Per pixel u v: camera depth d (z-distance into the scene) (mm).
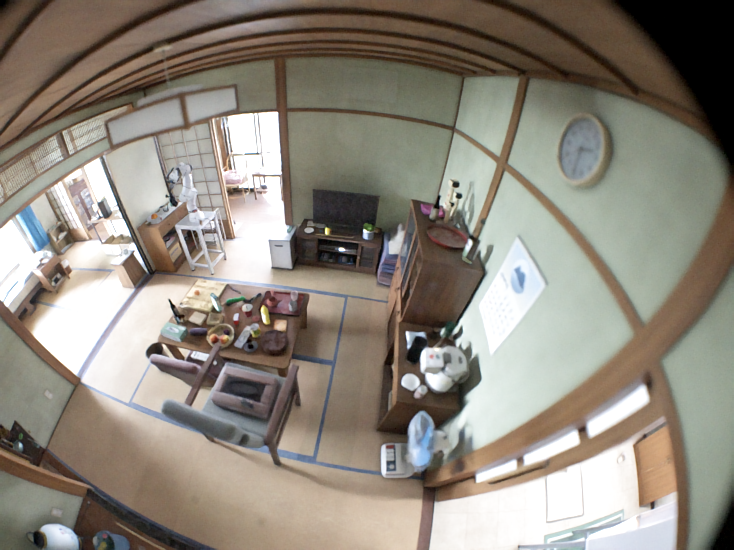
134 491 1755
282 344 2083
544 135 739
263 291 2570
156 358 1924
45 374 1900
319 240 3300
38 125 1034
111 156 2127
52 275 3453
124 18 257
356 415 2254
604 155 390
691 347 170
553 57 325
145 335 2807
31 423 1679
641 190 290
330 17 631
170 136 2673
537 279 946
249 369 2032
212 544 1565
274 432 1559
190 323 2328
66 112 1158
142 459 1944
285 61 1832
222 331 2262
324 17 634
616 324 474
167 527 1606
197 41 795
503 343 1220
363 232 3046
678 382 206
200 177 3191
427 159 2440
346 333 2808
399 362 1800
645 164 234
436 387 1592
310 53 1717
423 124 2132
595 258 561
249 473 1942
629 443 1649
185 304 2433
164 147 2822
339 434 2151
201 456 2009
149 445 2031
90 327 2900
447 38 656
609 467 1569
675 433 179
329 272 3426
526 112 826
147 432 2106
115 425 2117
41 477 1127
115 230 4066
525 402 936
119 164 2295
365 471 1951
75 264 3933
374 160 2619
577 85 377
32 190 1324
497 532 1506
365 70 1802
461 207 1996
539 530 1417
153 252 3263
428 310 1891
